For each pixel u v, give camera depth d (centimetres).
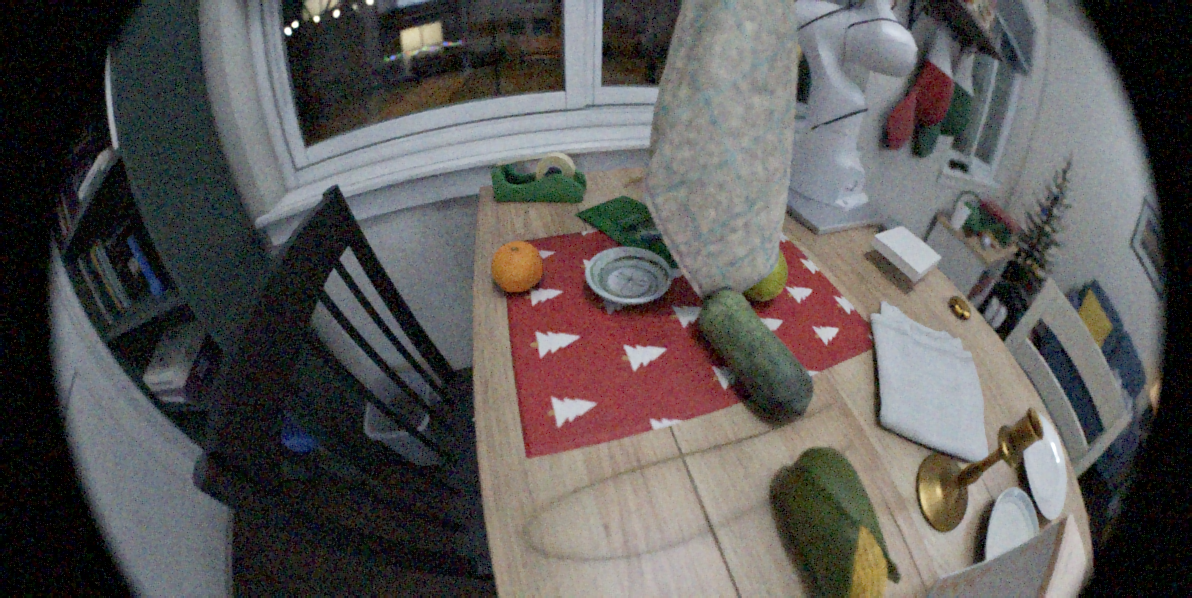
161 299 25.7
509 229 48.5
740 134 22.3
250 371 16.5
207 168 30.3
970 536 14.5
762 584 17.3
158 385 33.4
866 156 82.6
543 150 60.1
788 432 26.5
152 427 31.6
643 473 24.4
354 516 73.9
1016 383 26.0
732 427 27.1
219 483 9.0
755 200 26.3
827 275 42.7
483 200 55.4
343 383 80.7
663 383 30.5
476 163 57.7
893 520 18.8
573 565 19.1
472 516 44.7
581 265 42.5
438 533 75.8
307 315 26.9
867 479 22.1
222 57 22.8
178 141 20.3
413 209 61.9
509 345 33.3
